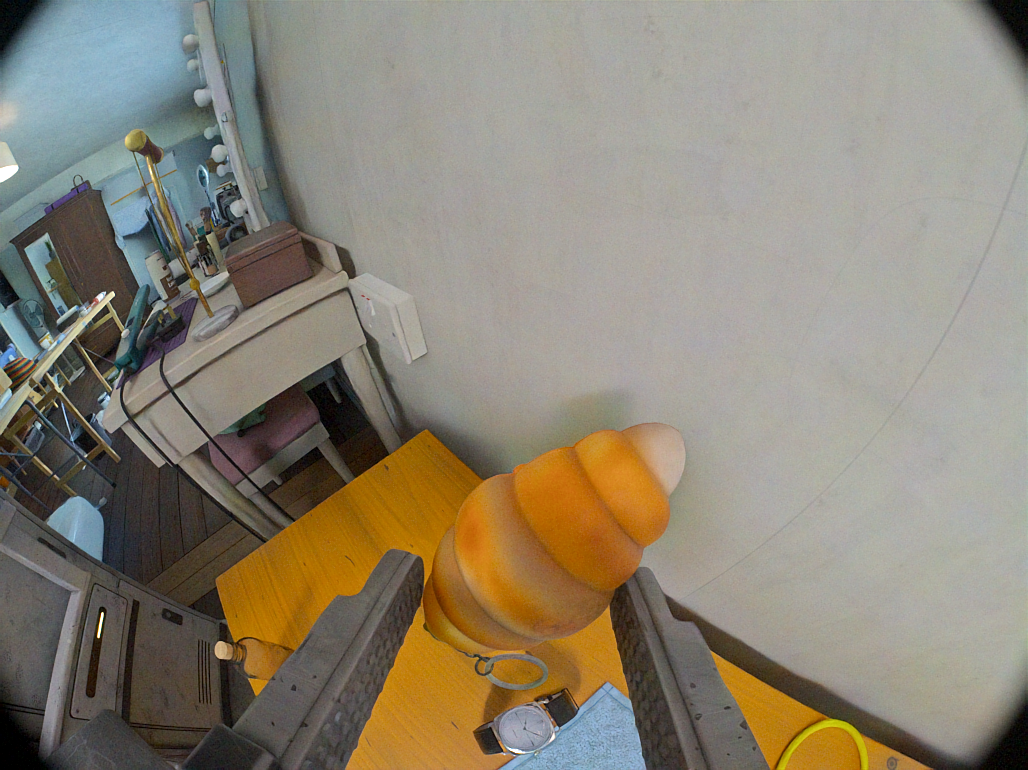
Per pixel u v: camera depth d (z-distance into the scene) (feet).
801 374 0.383
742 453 0.529
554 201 0.559
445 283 0.992
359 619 0.188
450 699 0.658
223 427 1.264
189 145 7.562
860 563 0.375
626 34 0.288
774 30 0.167
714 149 0.322
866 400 0.309
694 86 0.285
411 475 1.279
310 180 1.482
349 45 0.649
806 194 0.266
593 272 0.588
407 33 0.507
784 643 0.627
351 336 1.654
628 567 0.211
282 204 2.379
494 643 0.215
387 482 1.255
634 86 0.337
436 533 1.085
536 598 0.195
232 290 1.557
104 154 4.686
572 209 0.542
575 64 0.366
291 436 2.117
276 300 1.290
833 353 0.330
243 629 0.732
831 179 0.232
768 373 0.427
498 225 0.696
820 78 0.169
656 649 0.174
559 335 0.749
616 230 0.505
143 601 0.936
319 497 3.176
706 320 0.471
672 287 0.487
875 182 0.190
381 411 2.039
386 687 0.672
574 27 0.322
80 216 4.404
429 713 0.620
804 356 0.368
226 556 2.503
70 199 3.770
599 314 0.632
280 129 1.508
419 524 1.113
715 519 0.658
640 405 0.674
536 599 0.195
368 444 3.746
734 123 0.282
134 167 6.071
